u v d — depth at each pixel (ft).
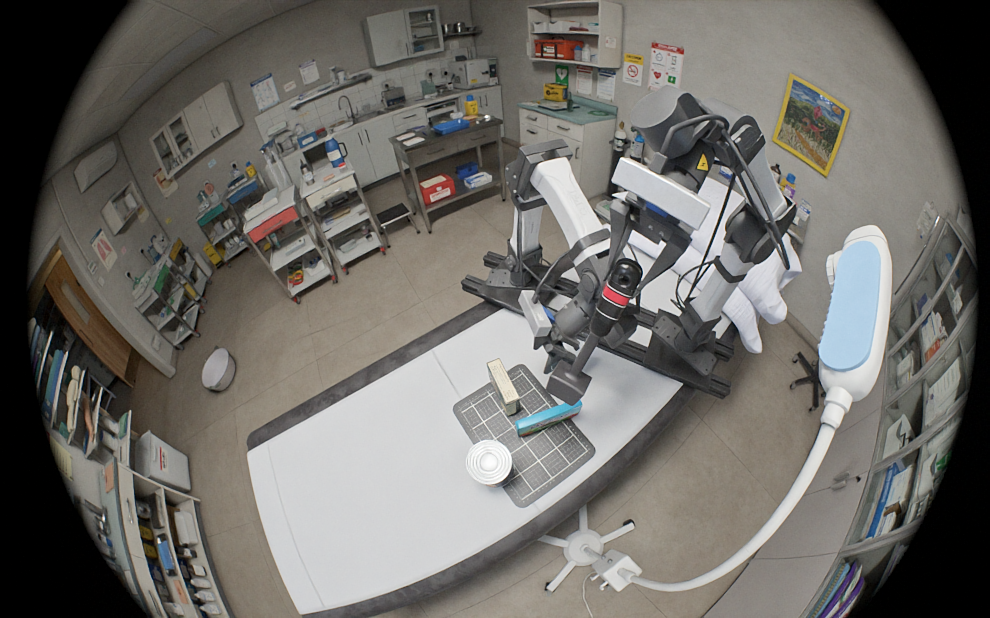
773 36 2.345
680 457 3.987
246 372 5.621
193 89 4.540
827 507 1.521
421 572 1.366
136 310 4.198
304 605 0.996
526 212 1.957
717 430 4.145
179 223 7.093
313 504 1.641
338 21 6.740
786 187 3.782
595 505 3.719
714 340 2.217
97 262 2.277
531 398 2.216
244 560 2.536
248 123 7.254
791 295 5.035
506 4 7.583
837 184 2.888
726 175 4.628
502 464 1.567
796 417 3.793
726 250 1.431
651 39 4.895
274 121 7.960
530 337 2.602
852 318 0.445
